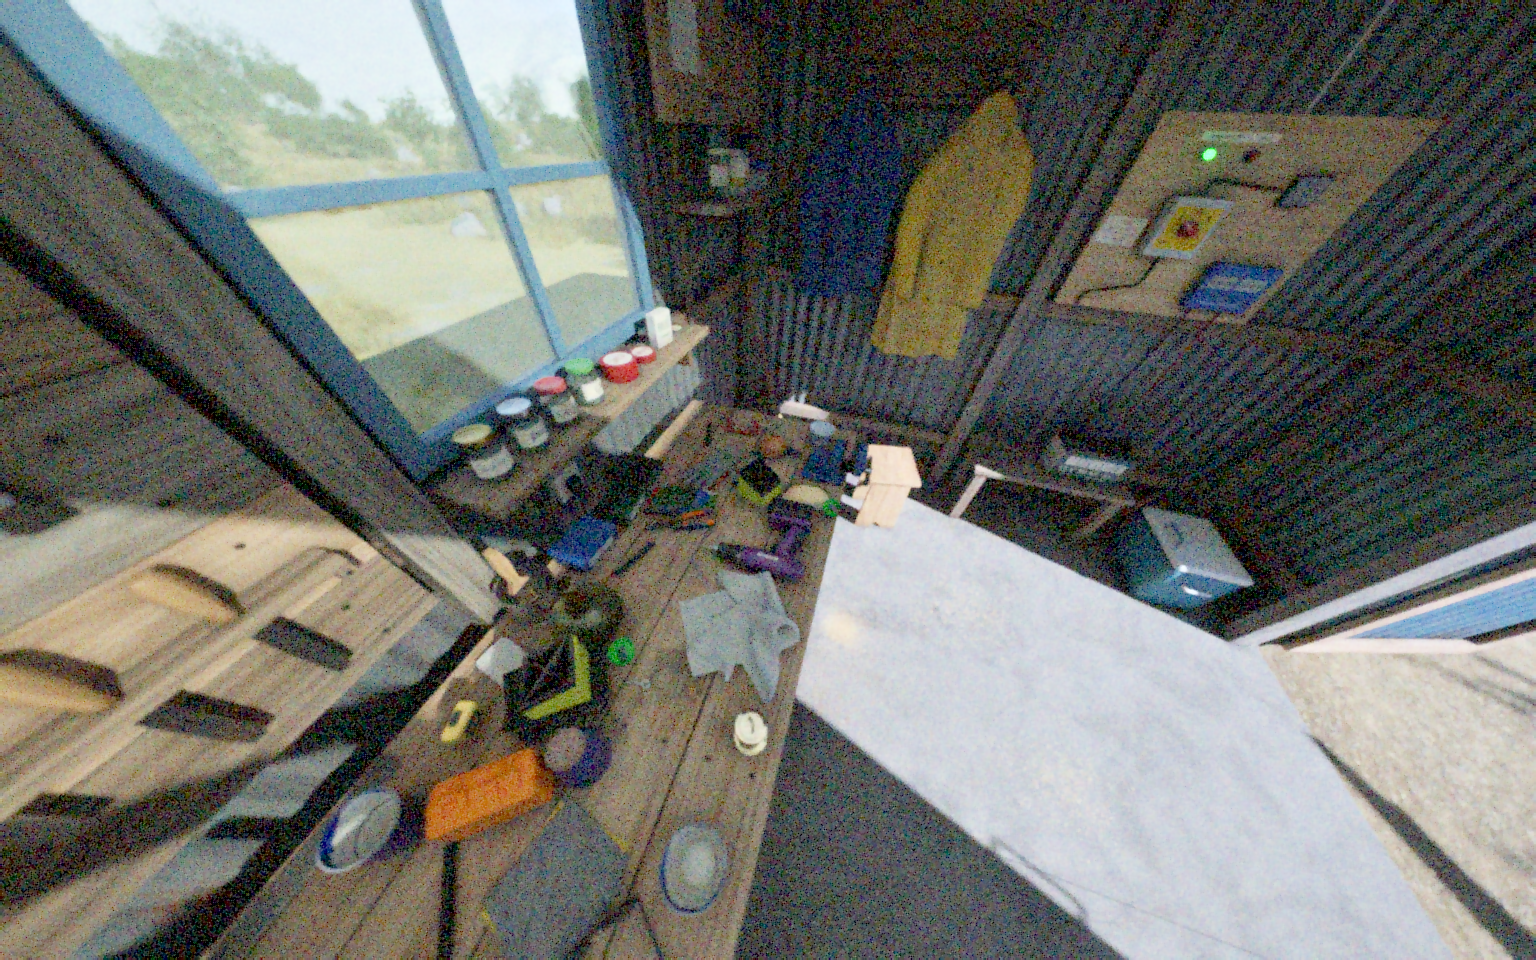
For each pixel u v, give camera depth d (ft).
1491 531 3.698
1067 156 4.502
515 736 2.222
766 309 6.915
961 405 7.044
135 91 1.110
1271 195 4.101
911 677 5.178
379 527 1.911
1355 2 3.369
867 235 5.258
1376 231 4.226
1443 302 4.447
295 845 2.194
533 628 2.695
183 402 1.269
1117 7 3.754
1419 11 3.313
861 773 4.387
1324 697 5.175
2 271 0.960
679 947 1.674
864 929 3.531
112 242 1.076
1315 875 3.894
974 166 4.450
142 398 1.194
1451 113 3.610
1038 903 3.687
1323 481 5.328
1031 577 6.419
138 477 1.223
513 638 2.639
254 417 1.417
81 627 1.195
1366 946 3.557
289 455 1.536
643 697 2.396
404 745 2.175
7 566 1.060
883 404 7.541
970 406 6.715
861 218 5.199
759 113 4.859
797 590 2.983
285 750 2.004
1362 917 3.691
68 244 1.020
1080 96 4.201
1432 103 3.610
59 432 1.082
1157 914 3.661
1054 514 7.513
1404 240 4.196
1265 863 3.947
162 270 1.161
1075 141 4.405
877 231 5.165
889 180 4.761
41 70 0.989
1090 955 3.462
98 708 1.186
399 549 2.042
